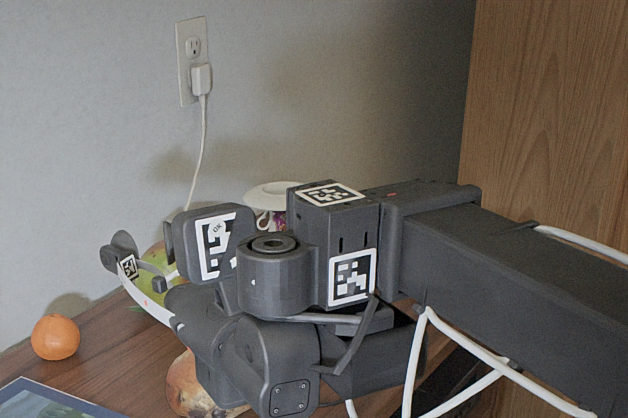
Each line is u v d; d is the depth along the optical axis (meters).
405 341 0.454
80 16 0.968
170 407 0.840
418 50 1.710
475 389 0.397
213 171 1.260
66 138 1.003
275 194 1.155
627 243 1.318
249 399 0.489
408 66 1.694
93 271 1.108
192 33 1.125
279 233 0.469
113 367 0.923
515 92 1.428
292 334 0.469
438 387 1.103
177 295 0.590
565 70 1.306
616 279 0.346
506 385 1.637
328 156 1.532
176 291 0.597
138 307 1.013
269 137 1.357
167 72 1.115
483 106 1.518
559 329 0.342
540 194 1.423
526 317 0.360
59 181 1.013
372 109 1.620
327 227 0.432
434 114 1.867
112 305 1.067
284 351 0.466
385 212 0.437
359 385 0.455
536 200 1.436
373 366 0.452
